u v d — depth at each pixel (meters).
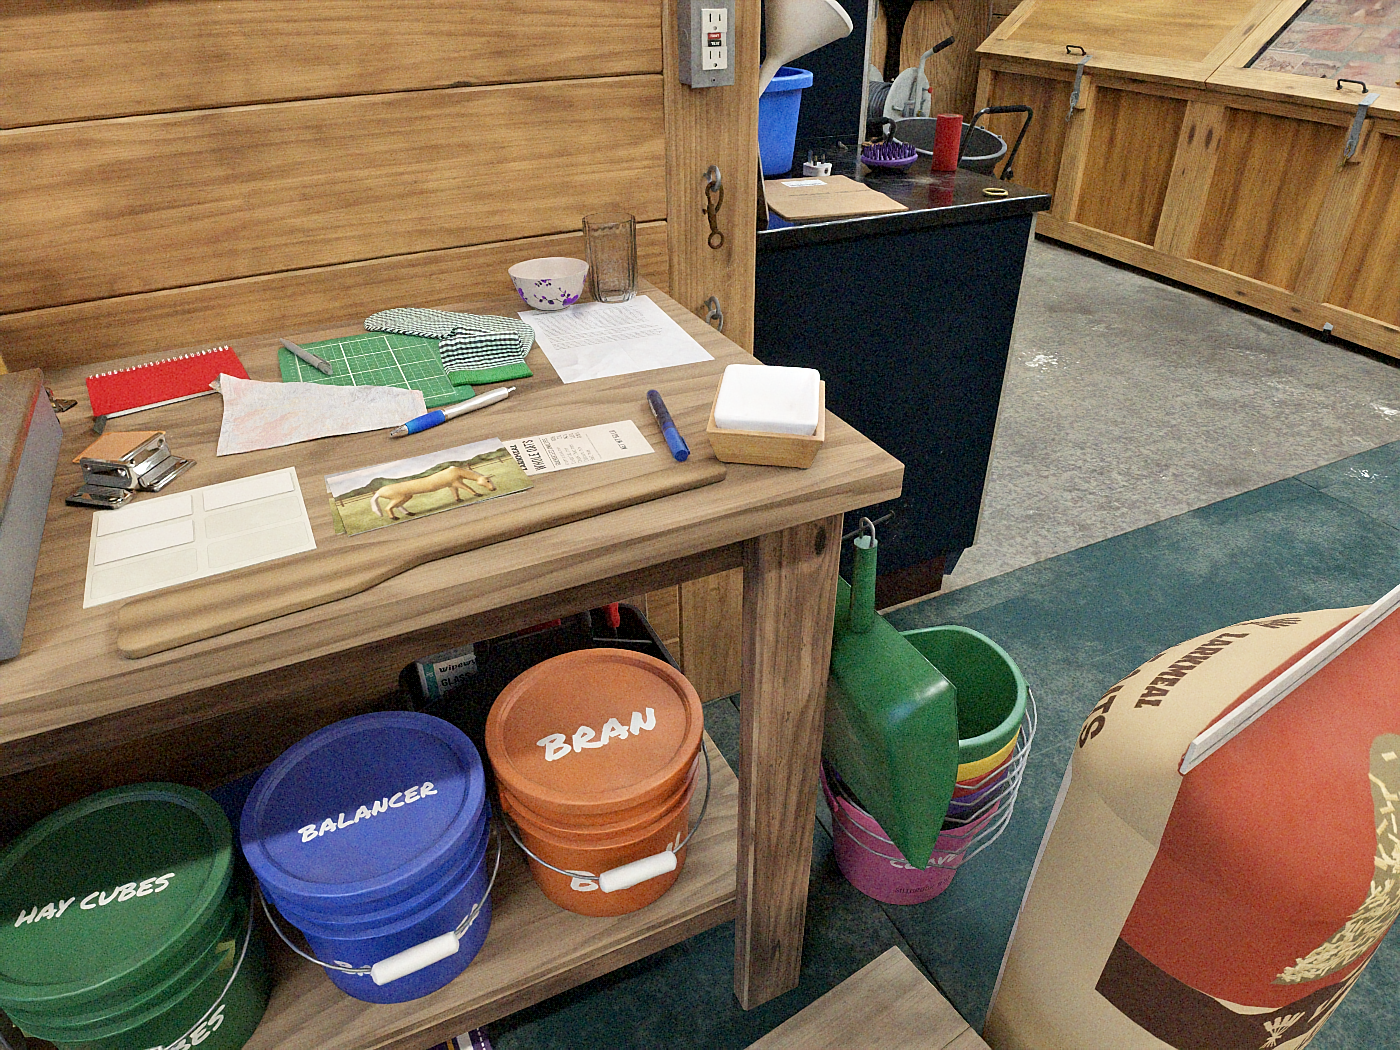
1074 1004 0.918
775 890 1.106
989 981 1.267
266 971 1.006
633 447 0.803
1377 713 0.775
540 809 0.989
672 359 0.977
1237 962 0.751
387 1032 0.981
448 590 0.639
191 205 0.976
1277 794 0.707
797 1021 0.927
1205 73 3.474
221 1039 0.926
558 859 1.038
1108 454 2.595
